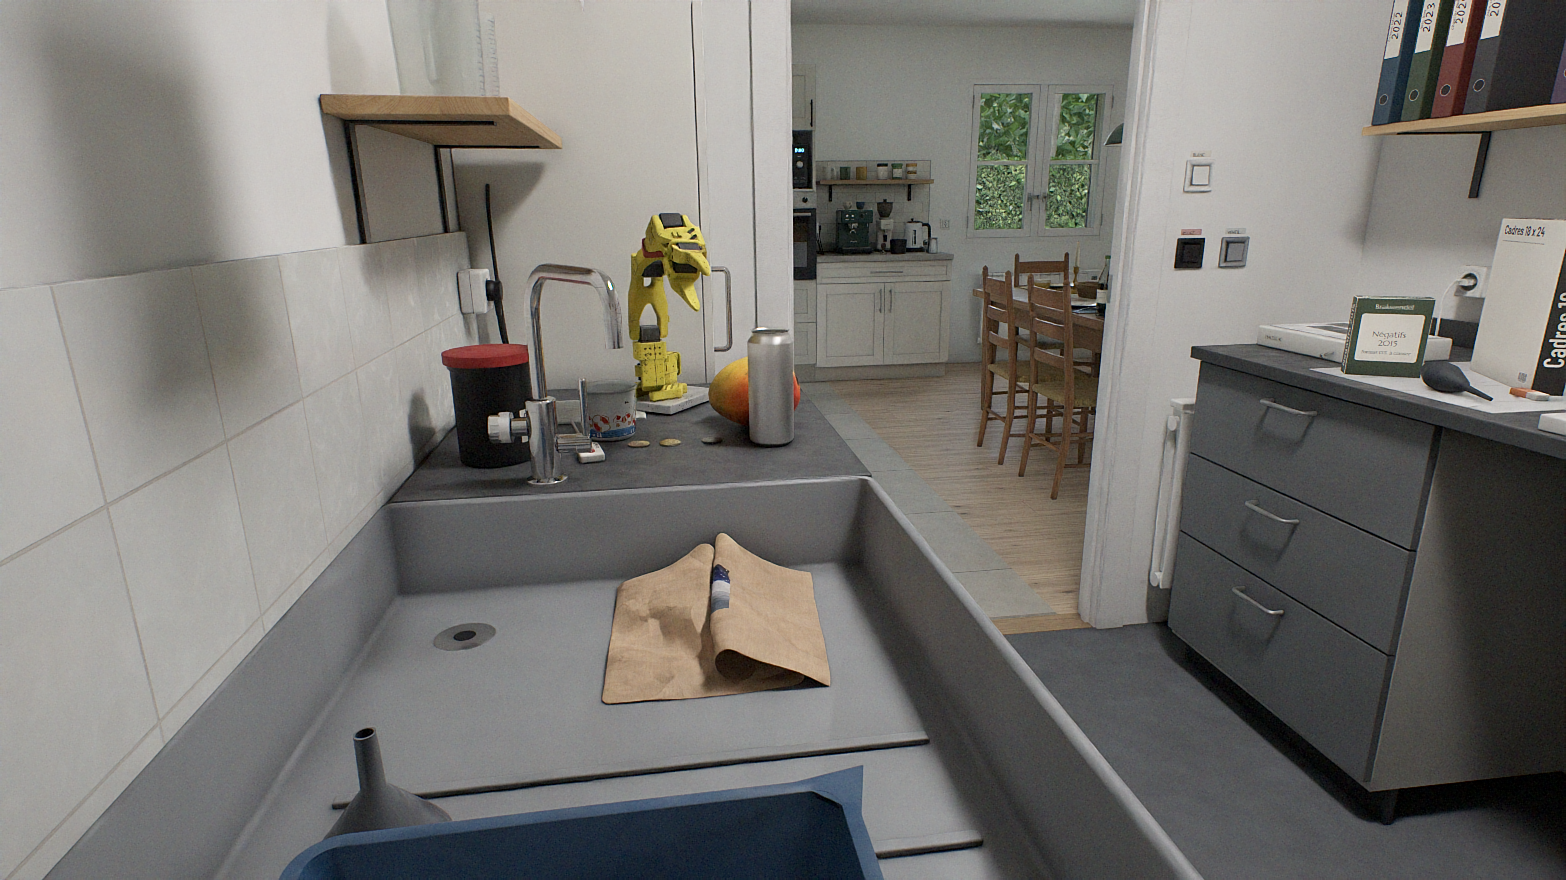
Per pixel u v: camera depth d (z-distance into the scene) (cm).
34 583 45.8
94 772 49.8
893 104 632.3
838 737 76.1
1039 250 679.9
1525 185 195.4
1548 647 171.4
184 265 64.7
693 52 153.9
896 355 622.3
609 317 86.2
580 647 92.1
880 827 65.1
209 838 60.9
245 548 68.2
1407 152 224.4
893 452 445.6
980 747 72.8
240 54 75.7
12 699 44.0
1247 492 202.7
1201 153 224.7
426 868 53.1
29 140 49.6
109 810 50.9
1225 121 223.4
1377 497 166.3
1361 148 231.2
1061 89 648.4
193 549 60.9
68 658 48.1
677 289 119.6
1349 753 176.9
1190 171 224.7
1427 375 162.5
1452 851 171.0
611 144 155.3
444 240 138.1
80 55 54.5
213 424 64.4
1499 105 176.9
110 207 56.4
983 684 71.3
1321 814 181.0
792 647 87.6
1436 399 156.3
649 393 144.9
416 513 101.9
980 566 304.8
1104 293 385.9
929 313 618.3
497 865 53.7
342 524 88.5
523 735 76.9
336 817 67.1
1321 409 179.0
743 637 84.9
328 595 83.5
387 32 119.5
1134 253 228.4
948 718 78.7
